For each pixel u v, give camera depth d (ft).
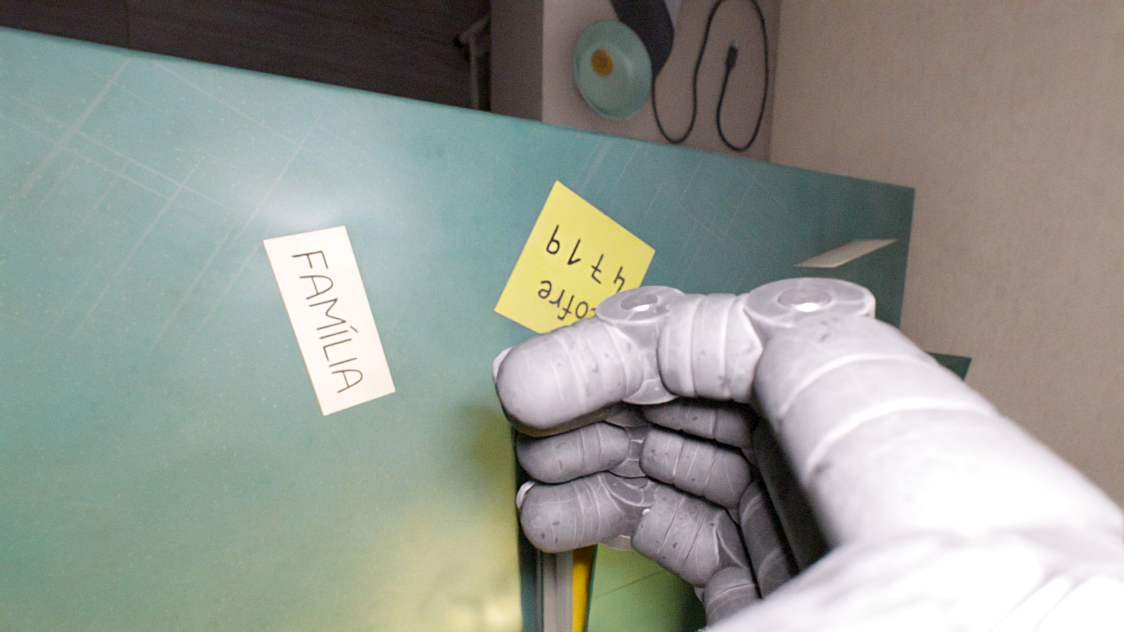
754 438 0.326
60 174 0.539
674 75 1.608
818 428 0.182
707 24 1.642
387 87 3.728
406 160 0.714
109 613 0.608
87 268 0.559
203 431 0.633
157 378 0.603
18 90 0.516
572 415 0.286
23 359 0.543
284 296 0.656
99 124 0.550
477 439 0.824
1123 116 1.077
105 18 2.928
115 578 0.607
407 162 0.715
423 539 0.798
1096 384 1.133
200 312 0.616
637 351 0.288
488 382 0.821
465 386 0.801
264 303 0.649
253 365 0.651
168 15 3.065
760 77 1.799
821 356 0.207
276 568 0.696
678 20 1.588
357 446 0.729
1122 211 1.085
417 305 0.747
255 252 0.637
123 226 0.570
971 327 1.340
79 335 0.563
